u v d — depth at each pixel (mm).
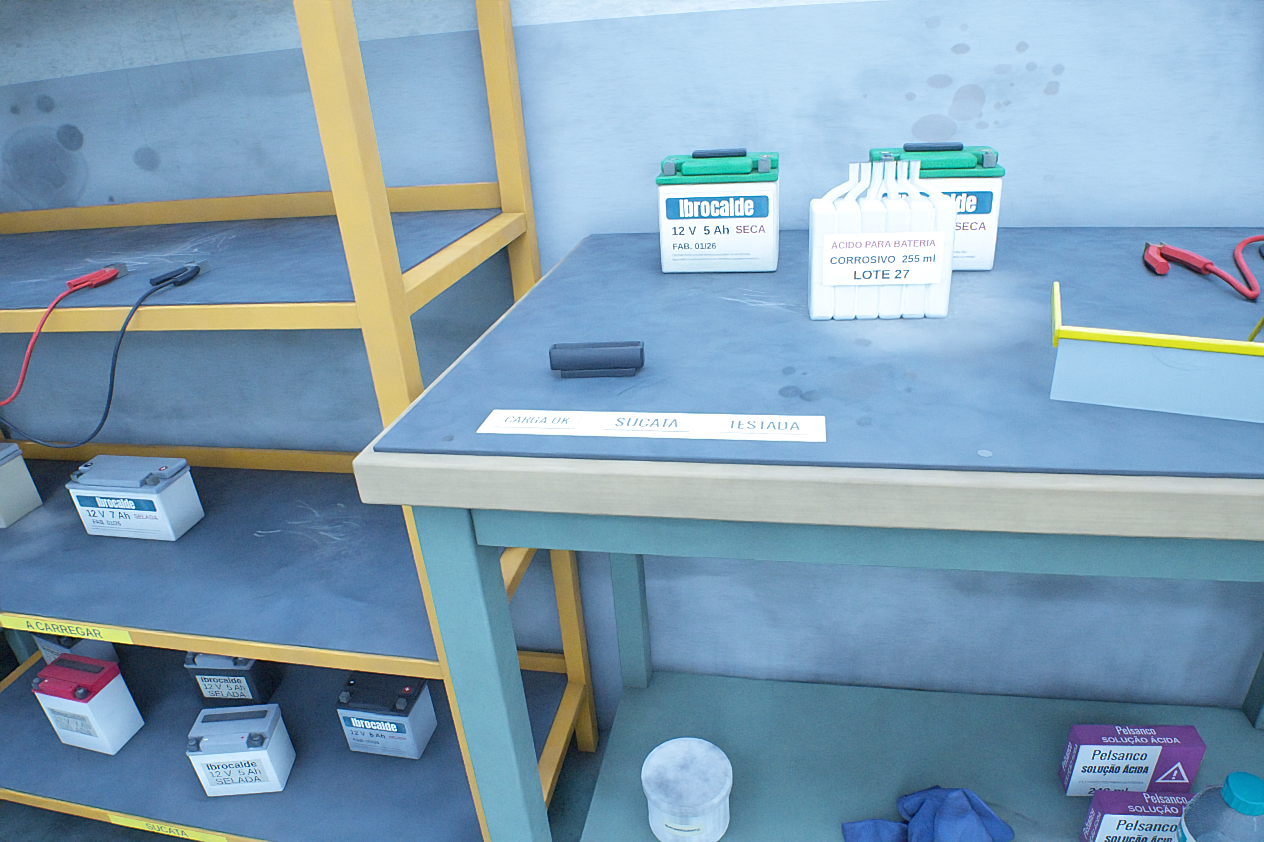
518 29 891
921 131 862
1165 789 935
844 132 877
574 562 1175
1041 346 557
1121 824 836
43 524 1093
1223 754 988
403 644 825
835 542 479
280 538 1025
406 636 836
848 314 626
